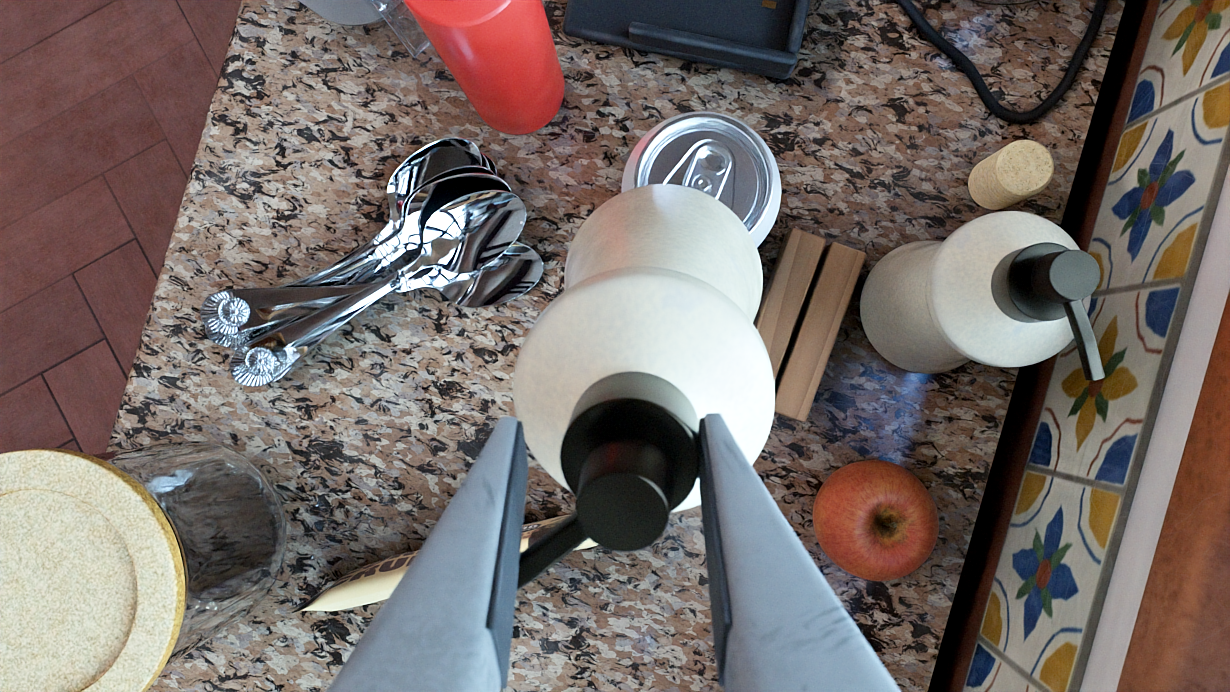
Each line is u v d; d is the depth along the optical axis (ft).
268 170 1.640
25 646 1.164
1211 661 0.984
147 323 1.647
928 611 1.569
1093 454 1.355
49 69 4.724
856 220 1.594
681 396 0.628
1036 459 1.534
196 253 1.641
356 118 1.636
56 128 4.714
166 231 4.674
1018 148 1.441
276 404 1.627
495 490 0.554
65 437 4.665
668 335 0.651
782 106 1.605
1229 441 0.999
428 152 1.543
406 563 1.452
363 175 1.633
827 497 1.460
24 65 4.731
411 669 0.450
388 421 1.618
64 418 4.668
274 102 1.643
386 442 1.617
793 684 0.437
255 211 1.639
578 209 1.615
